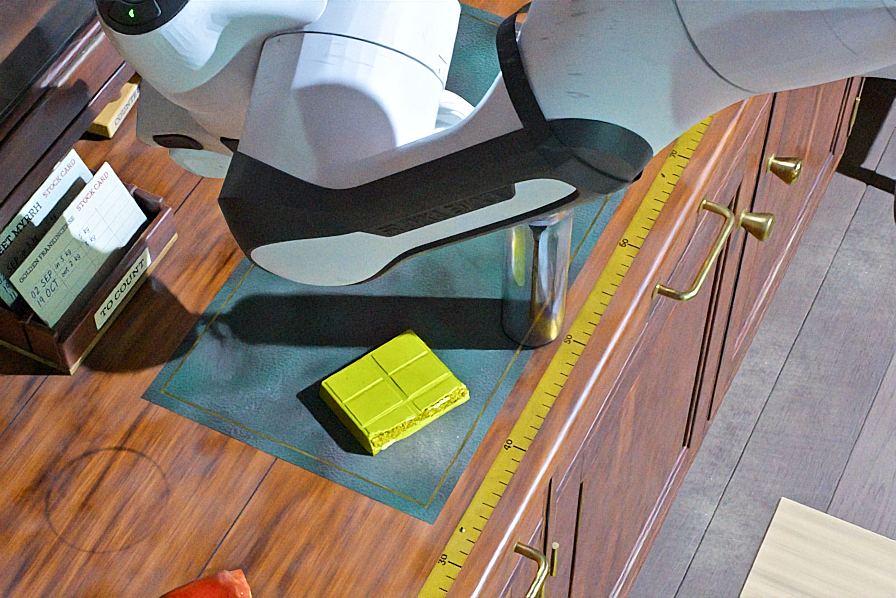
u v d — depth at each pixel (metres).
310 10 0.859
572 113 0.723
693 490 2.209
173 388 1.223
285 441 1.196
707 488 2.211
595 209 1.321
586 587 1.739
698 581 2.130
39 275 1.209
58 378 1.230
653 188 1.333
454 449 1.190
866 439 2.254
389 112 0.857
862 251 2.445
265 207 0.842
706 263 1.467
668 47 0.690
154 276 1.285
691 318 1.729
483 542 1.146
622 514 1.783
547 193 0.765
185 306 1.268
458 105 1.013
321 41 0.857
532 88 0.730
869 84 2.644
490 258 1.293
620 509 1.758
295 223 0.837
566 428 1.202
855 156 2.555
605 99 0.717
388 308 1.265
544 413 1.208
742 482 2.216
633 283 1.277
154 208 1.281
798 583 1.239
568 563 1.559
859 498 2.200
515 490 1.170
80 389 1.224
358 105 0.850
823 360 2.331
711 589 2.123
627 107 0.720
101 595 1.125
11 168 1.039
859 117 2.603
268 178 0.844
